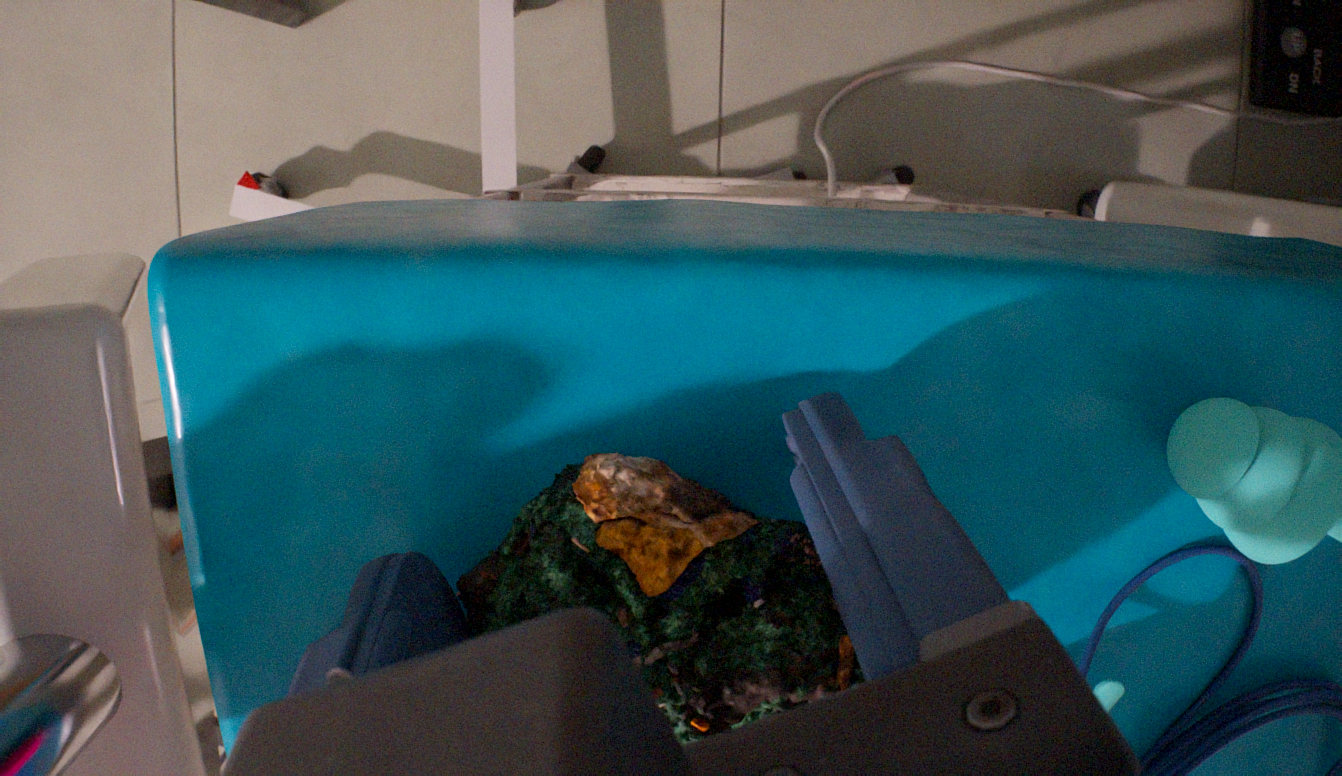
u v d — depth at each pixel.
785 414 0.149
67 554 0.190
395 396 0.168
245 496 0.174
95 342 0.184
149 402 0.239
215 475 0.173
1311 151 0.915
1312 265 0.186
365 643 0.132
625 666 0.061
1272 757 0.192
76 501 0.188
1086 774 0.057
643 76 0.912
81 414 0.185
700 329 0.163
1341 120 0.898
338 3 0.892
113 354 0.188
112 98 0.915
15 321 0.177
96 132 0.925
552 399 0.168
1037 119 0.916
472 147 0.932
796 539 0.146
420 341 0.164
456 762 0.052
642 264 0.162
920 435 0.170
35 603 0.188
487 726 0.054
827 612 0.139
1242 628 0.181
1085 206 0.909
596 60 0.908
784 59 0.906
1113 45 0.893
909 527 0.107
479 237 0.171
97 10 0.889
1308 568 0.178
